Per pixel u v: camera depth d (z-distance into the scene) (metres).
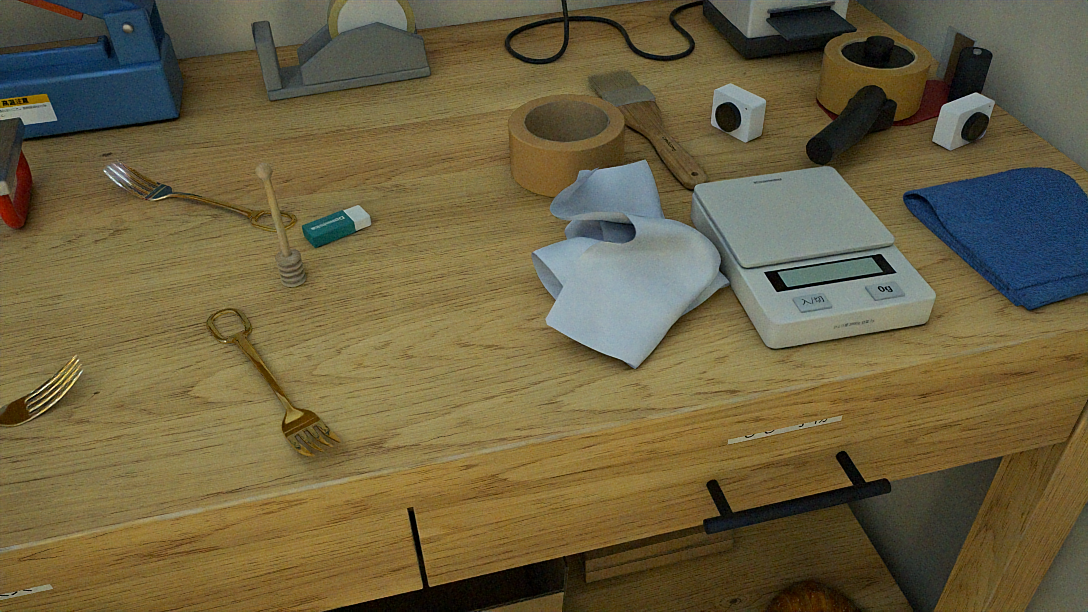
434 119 0.944
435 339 0.680
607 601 1.266
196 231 0.798
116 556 0.571
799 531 1.347
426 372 0.653
